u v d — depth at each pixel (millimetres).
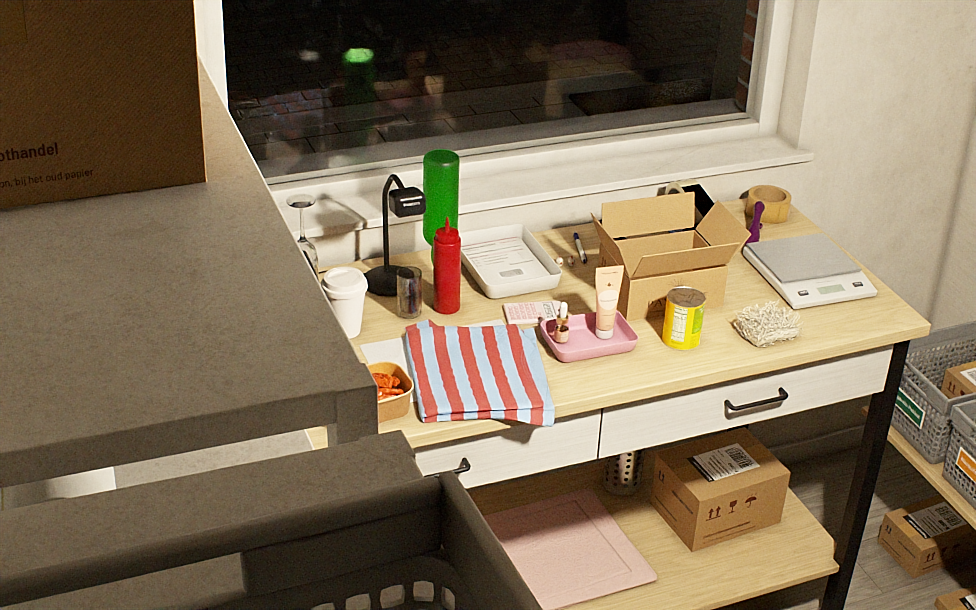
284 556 548
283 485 820
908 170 3421
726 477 3192
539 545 3196
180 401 888
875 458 2990
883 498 3695
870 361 2815
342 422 917
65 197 1119
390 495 556
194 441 883
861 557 3488
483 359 2608
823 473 3785
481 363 2596
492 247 2969
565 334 2661
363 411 919
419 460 2491
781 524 3294
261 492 814
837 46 3131
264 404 890
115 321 967
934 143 3407
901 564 3457
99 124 1096
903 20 3163
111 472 1028
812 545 3230
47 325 959
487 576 533
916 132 3364
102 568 513
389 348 2644
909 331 2768
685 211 2865
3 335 946
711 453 3269
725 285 2788
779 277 2858
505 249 2964
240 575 752
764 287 2886
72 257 1042
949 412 3054
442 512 573
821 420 3790
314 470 833
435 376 2561
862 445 2998
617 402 2558
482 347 2645
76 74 1067
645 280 2714
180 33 1078
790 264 2906
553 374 2589
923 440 3226
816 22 3073
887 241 3523
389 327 2709
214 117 1269
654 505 3330
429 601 593
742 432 3344
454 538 564
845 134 3279
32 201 1111
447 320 2737
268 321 974
